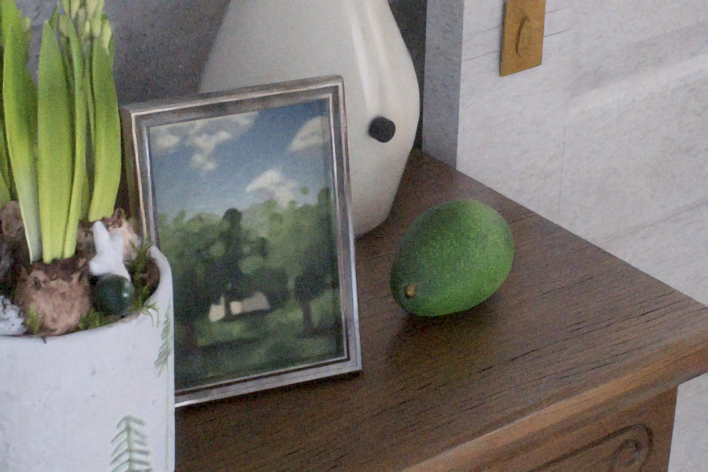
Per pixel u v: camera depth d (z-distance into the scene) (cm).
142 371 94.5
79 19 92.3
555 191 147.5
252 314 108.5
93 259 92.9
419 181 135.5
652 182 155.4
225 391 108.2
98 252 93.8
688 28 151.7
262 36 120.0
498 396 109.5
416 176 136.2
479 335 115.8
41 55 86.0
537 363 112.9
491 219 116.3
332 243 109.0
